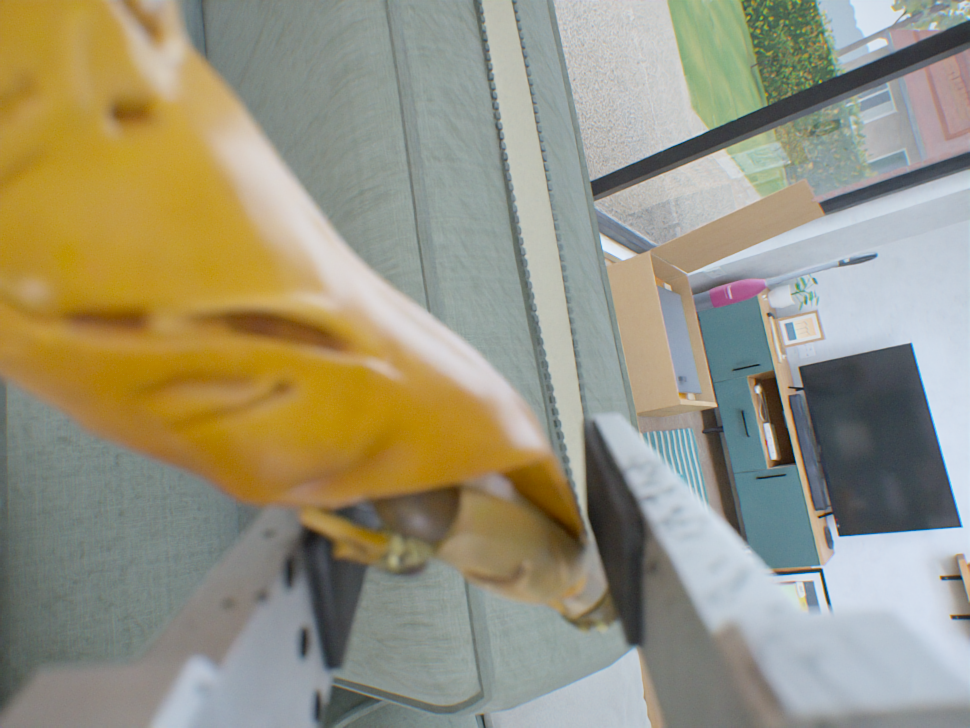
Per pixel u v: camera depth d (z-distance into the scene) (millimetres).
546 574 91
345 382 64
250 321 59
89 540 297
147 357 53
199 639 57
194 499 340
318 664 78
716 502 3758
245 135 59
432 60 281
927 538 3490
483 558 82
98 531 300
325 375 62
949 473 3455
